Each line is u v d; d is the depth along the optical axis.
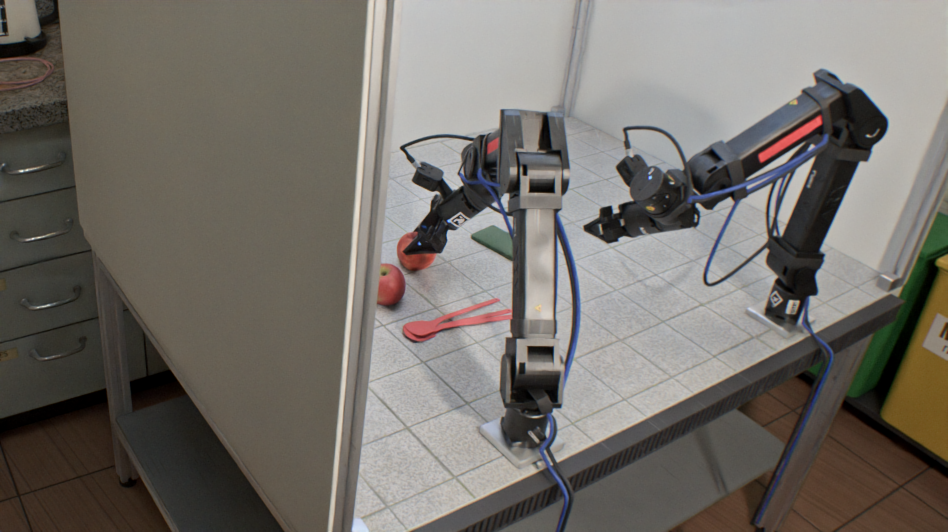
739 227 1.731
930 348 1.930
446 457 1.186
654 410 1.257
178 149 1.144
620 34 2.026
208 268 1.147
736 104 1.786
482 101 2.101
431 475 1.157
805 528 1.922
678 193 1.269
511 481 1.144
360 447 0.948
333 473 0.949
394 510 1.105
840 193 1.288
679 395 1.285
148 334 1.543
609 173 1.945
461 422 1.246
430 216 1.596
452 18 1.938
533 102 2.186
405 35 1.901
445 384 1.320
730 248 1.658
